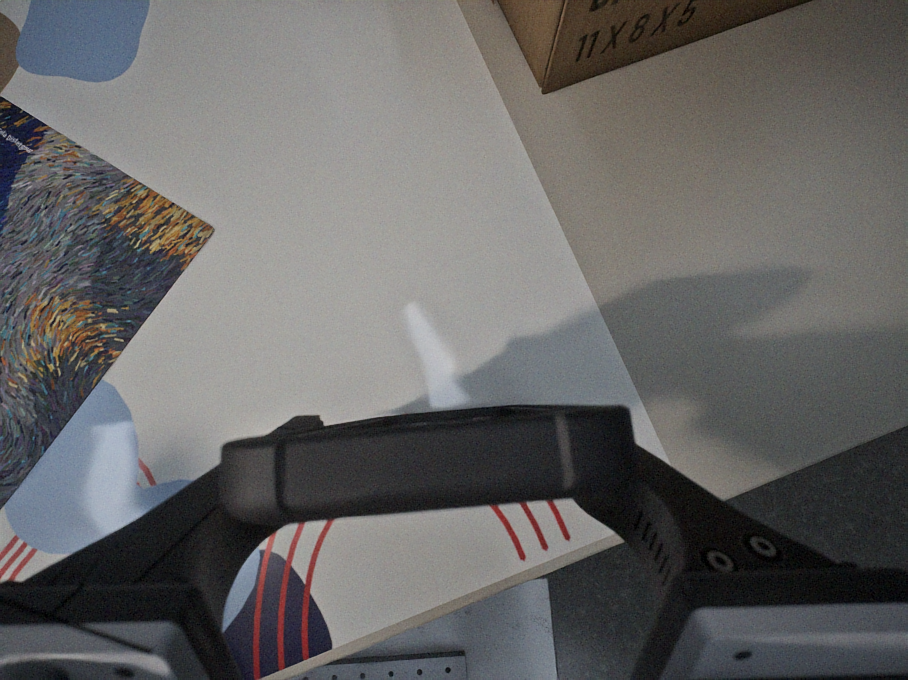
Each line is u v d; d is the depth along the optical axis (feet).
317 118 0.832
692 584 0.211
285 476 0.204
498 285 0.759
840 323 0.735
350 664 1.513
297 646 0.653
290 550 0.680
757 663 0.199
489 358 0.734
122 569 0.248
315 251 0.779
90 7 0.895
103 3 0.897
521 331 0.742
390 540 0.680
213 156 0.821
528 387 0.723
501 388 0.723
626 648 2.900
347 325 0.750
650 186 0.792
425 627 1.561
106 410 0.730
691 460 0.696
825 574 0.216
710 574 0.216
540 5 0.701
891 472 3.084
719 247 0.766
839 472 3.091
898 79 0.825
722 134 0.810
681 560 0.266
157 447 0.716
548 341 0.738
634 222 0.779
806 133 0.807
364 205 0.794
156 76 0.859
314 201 0.798
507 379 0.726
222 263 0.778
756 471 0.691
